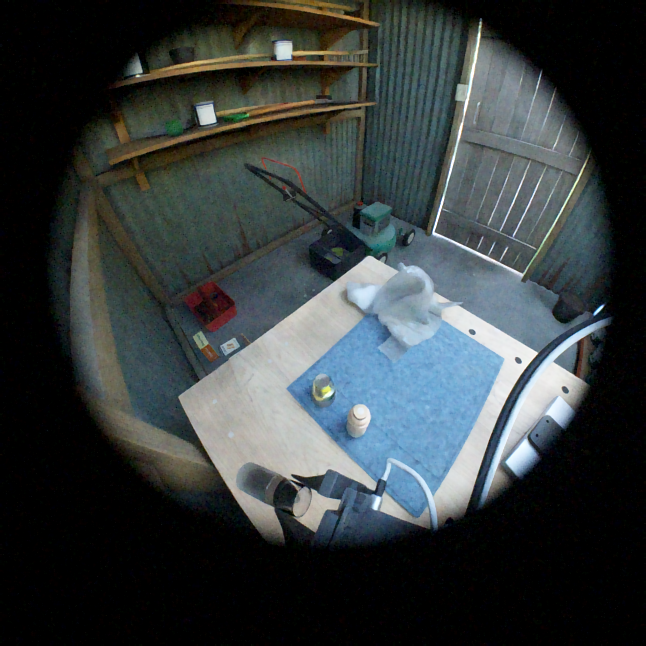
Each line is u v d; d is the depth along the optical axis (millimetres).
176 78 941
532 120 1297
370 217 1900
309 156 2040
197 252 1684
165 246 1492
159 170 1250
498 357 463
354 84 1979
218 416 396
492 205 1799
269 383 448
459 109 1537
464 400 403
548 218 1516
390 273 678
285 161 1873
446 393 416
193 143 1280
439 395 415
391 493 302
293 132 1804
